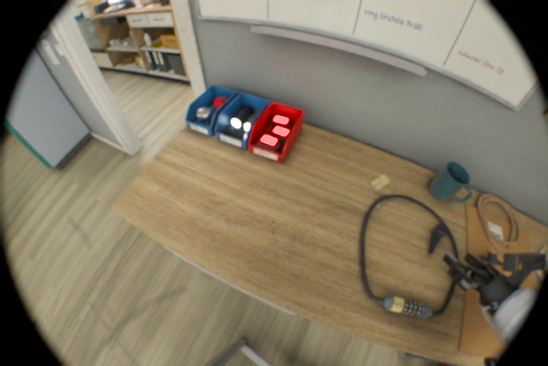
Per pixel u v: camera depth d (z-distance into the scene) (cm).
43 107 127.2
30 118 119.4
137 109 214.4
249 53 58.6
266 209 52.0
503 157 46.2
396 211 52.6
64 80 122.2
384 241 48.1
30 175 160.8
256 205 52.6
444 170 50.1
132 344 97.8
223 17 50.4
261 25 48.5
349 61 49.2
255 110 69.7
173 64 223.7
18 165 168.0
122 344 96.8
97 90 120.6
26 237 125.0
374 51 42.1
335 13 40.2
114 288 115.0
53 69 115.9
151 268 124.8
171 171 57.5
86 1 185.2
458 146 52.0
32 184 154.8
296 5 41.8
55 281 110.7
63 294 107.0
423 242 47.9
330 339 106.7
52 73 122.0
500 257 44.3
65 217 139.1
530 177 44.6
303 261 45.3
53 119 140.2
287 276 43.5
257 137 62.8
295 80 60.3
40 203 144.1
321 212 52.0
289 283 42.7
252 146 58.7
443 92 43.6
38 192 150.2
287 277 43.4
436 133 52.9
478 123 44.1
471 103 41.6
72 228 134.6
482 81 35.7
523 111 34.8
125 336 99.8
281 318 113.2
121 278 119.1
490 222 50.4
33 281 107.1
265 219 50.6
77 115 162.0
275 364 98.9
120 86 245.3
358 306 40.1
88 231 134.7
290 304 40.3
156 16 170.1
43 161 143.1
